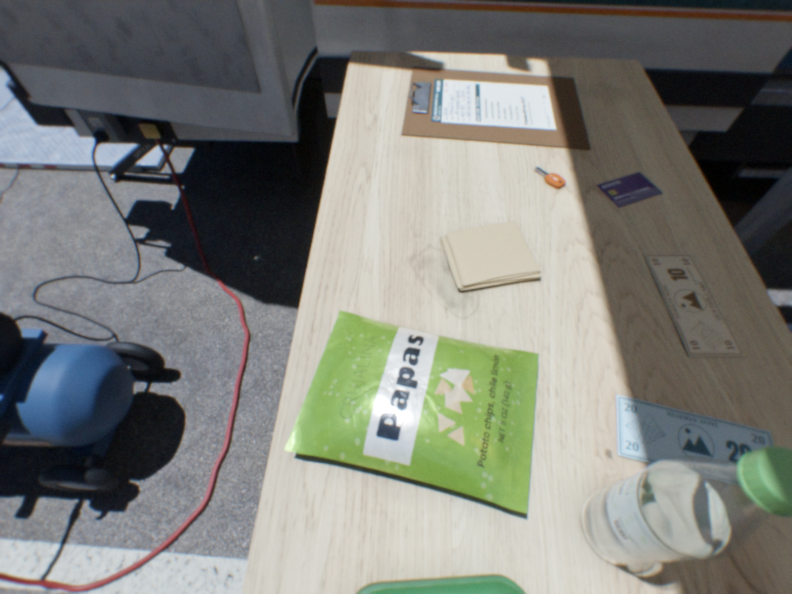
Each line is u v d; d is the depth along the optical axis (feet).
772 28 3.526
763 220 2.868
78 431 3.317
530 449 1.320
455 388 1.308
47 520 3.761
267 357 4.692
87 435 3.400
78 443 3.398
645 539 0.969
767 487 0.689
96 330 4.846
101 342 4.761
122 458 4.066
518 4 3.439
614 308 1.705
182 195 5.047
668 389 1.513
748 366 1.571
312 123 7.163
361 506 1.282
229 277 5.303
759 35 3.574
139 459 4.064
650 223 1.980
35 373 3.217
